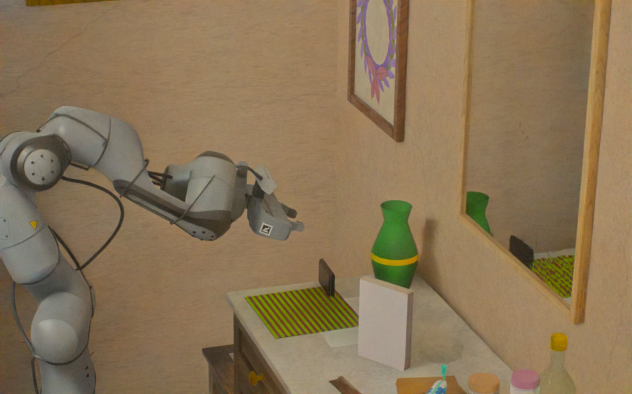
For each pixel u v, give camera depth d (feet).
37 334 9.489
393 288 10.741
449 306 11.928
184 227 10.010
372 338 10.970
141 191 9.774
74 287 9.845
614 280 9.484
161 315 14.506
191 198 10.017
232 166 10.140
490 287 11.340
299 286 12.236
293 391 10.563
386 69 12.852
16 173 9.305
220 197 10.007
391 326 10.823
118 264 14.171
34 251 9.536
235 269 14.593
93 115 9.671
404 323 10.736
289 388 10.615
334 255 14.861
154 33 13.495
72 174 13.708
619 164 9.274
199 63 13.735
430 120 12.137
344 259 14.578
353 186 14.106
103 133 9.640
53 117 9.585
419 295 12.107
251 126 14.122
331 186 14.618
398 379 10.630
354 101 13.601
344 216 14.446
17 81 13.234
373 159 13.510
